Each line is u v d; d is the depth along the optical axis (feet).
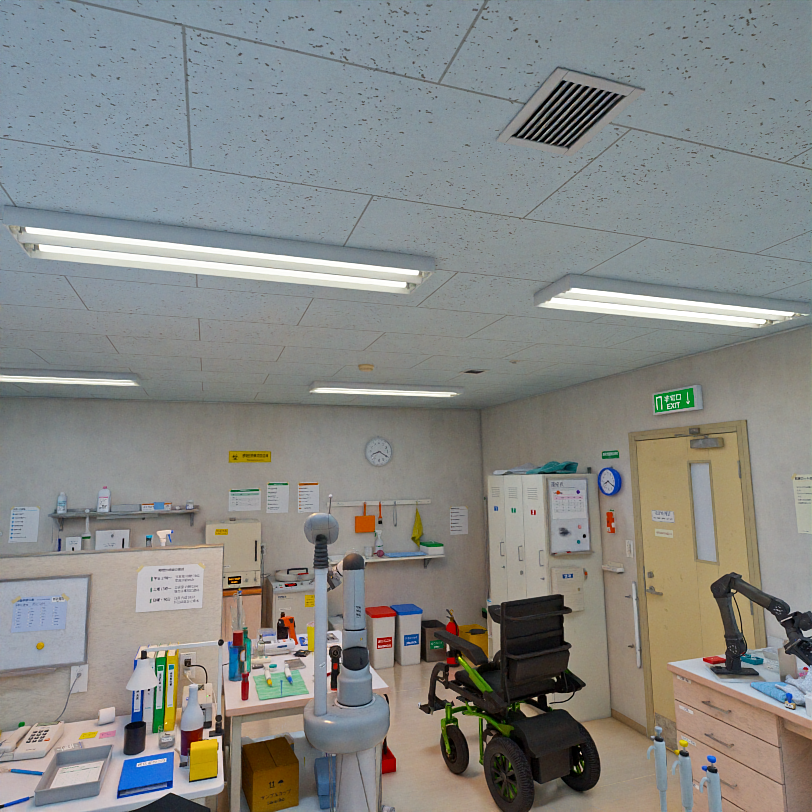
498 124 3.991
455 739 11.220
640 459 13.112
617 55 3.350
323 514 7.735
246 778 9.227
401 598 19.147
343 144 4.204
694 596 11.559
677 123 4.009
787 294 7.917
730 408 10.927
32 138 4.076
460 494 20.323
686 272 6.991
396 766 11.588
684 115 3.921
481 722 11.304
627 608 13.427
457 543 20.052
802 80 3.587
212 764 6.706
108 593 8.733
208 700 8.105
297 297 7.741
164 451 17.310
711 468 11.254
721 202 5.192
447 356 11.688
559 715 10.572
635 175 4.700
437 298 7.872
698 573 11.482
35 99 3.662
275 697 8.599
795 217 5.520
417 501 19.570
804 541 9.505
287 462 18.473
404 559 18.325
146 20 3.046
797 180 4.819
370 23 3.087
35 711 8.246
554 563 13.829
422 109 3.817
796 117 3.961
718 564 11.033
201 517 17.419
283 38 3.184
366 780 7.567
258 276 6.516
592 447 14.818
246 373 13.247
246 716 8.388
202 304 7.990
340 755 7.628
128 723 8.247
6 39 3.163
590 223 5.587
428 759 11.856
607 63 3.414
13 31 3.107
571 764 10.507
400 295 7.719
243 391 15.954
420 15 3.039
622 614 13.581
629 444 13.463
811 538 9.396
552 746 9.973
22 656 8.239
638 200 5.131
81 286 7.182
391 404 19.271
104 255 5.828
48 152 4.252
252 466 18.099
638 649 12.917
